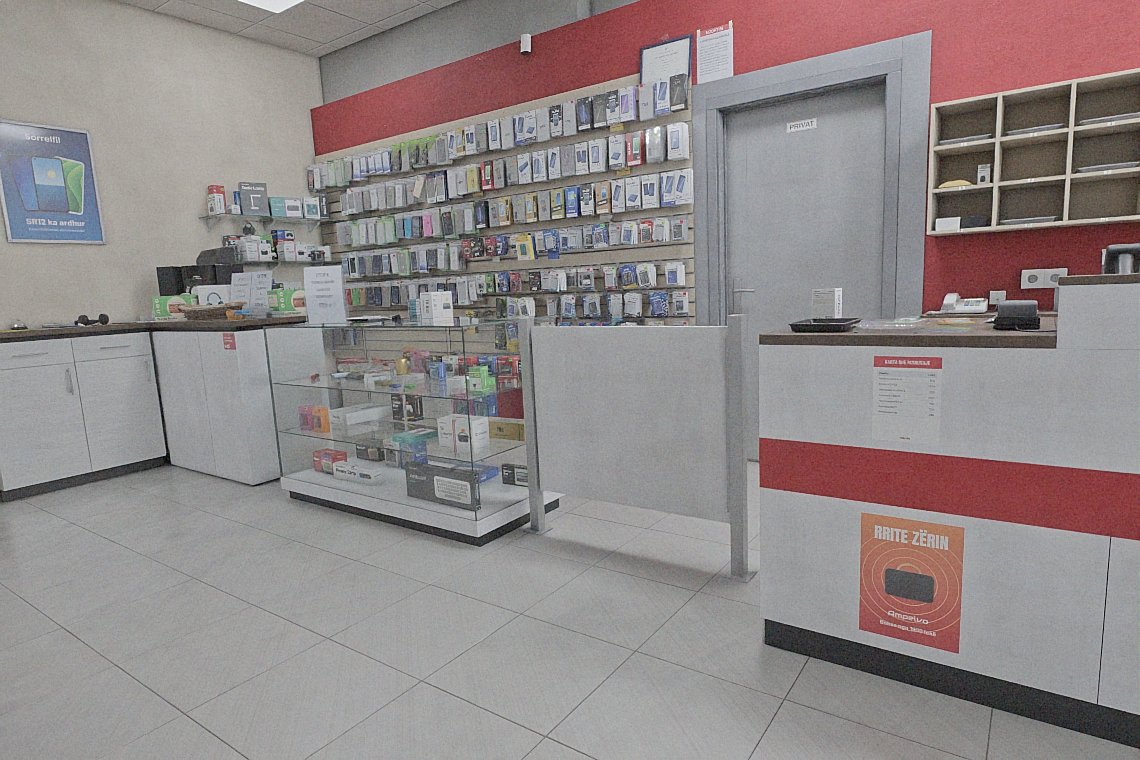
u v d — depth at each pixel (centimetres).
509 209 453.3
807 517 186.8
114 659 211.2
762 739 160.2
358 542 300.5
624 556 271.0
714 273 383.9
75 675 202.9
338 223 558.7
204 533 321.9
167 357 437.4
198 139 503.0
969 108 294.6
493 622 222.6
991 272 306.9
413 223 507.4
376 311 563.5
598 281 429.8
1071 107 262.2
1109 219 260.7
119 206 462.4
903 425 168.6
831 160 348.7
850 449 177.0
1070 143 264.1
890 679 181.2
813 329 184.4
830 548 184.3
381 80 540.5
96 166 450.1
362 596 246.5
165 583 266.5
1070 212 286.3
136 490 402.5
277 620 231.3
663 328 250.8
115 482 423.4
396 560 278.1
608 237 420.4
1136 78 258.5
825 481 182.2
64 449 408.1
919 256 322.3
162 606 246.3
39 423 397.2
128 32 461.6
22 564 293.7
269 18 495.4
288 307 416.9
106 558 296.0
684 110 373.4
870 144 336.9
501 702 179.5
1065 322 146.3
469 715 174.7
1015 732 158.4
